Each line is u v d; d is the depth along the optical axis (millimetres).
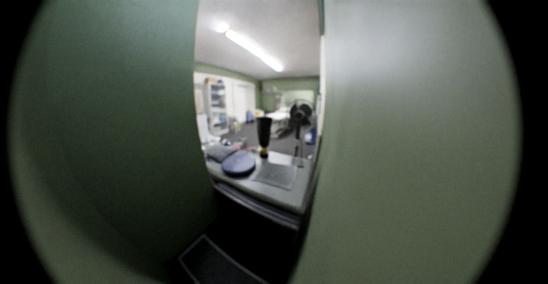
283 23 1507
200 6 916
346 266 62
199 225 612
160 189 398
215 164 922
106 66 144
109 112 192
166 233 381
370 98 118
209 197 714
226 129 4201
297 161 950
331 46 489
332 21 339
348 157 198
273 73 5261
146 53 264
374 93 106
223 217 775
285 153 2408
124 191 238
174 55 380
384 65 75
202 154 650
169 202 435
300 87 5685
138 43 219
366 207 85
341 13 187
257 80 6471
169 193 442
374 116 107
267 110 7144
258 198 599
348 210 128
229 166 813
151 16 210
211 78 3249
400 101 57
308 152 2399
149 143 356
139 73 267
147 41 248
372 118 113
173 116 454
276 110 6791
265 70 4741
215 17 1225
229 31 1664
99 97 149
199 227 610
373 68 101
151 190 354
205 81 3277
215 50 2440
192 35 422
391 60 61
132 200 263
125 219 212
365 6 72
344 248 88
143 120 323
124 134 254
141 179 316
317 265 134
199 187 634
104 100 168
